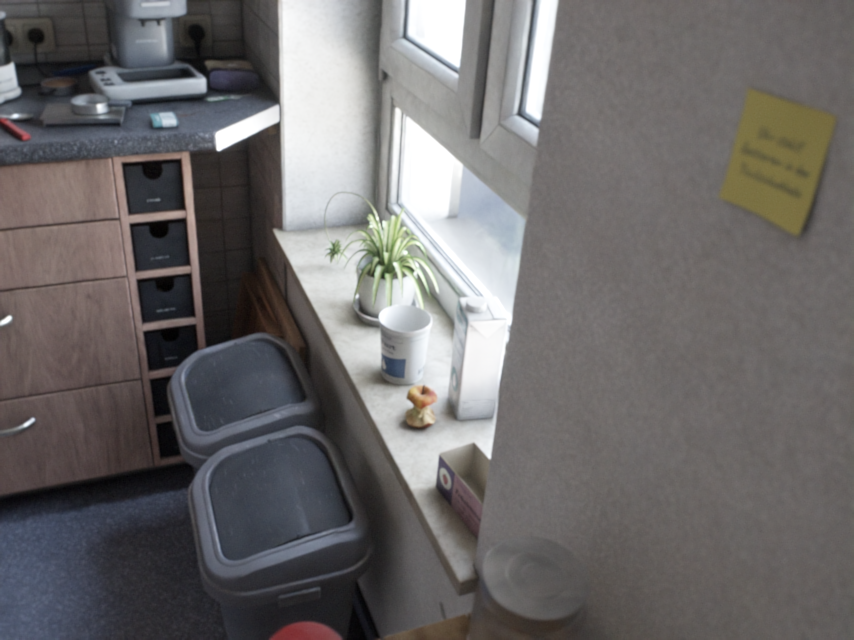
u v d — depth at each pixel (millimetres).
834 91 467
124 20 1746
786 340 530
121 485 2077
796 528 544
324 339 1623
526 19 1211
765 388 554
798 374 524
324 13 1737
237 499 1411
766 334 546
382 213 1989
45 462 1877
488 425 1382
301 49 1759
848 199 469
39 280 1650
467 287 1622
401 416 1387
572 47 715
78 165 1562
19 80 1832
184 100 1779
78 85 1786
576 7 700
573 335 783
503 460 975
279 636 669
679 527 667
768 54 509
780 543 560
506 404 946
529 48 1233
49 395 1792
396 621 1531
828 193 482
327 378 1778
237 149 2256
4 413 1773
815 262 499
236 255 2422
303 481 1410
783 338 532
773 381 546
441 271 1701
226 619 1392
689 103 585
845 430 495
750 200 539
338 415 1731
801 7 480
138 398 1882
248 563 1288
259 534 1332
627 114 655
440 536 1158
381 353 1457
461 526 1178
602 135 692
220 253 2399
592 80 694
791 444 538
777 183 516
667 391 658
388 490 1455
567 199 759
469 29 1359
